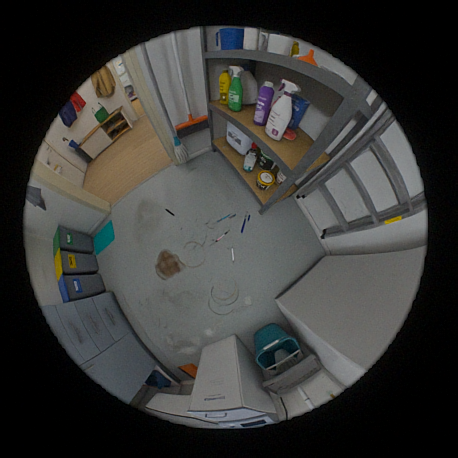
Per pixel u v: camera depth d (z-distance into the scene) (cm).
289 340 56.6
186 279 76.3
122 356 30.3
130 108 97.6
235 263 79.0
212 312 71.3
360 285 26.3
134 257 78.8
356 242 47.0
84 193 53.4
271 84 22.2
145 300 71.5
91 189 95.1
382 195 22.0
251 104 50.2
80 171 90.9
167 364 56.1
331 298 35.3
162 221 85.1
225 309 71.9
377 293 15.2
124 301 69.9
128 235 82.5
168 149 75.1
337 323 22.0
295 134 40.3
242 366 36.8
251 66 29.0
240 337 66.4
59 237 34.1
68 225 49.1
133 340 51.5
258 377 34.9
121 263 77.2
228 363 39.4
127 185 93.2
